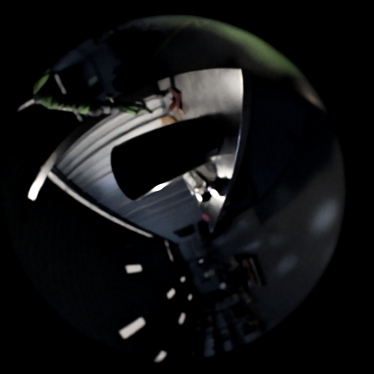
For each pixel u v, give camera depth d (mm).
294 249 583
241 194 1482
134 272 4072
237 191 1408
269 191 1010
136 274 4115
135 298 2865
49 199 1698
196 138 271
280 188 806
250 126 751
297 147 434
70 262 1561
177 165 284
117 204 1382
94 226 3338
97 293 1648
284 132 424
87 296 1258
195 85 215
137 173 255
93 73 2598
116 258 3582
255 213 1456
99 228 3562
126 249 4588
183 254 11352
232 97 139
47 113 1372
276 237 973
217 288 7754
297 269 422
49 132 1747
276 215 950
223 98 163
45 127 1479
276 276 850
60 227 1809
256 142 782
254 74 383
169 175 295
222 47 330
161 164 266
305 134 295
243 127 171
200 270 9850
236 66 462
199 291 8066
